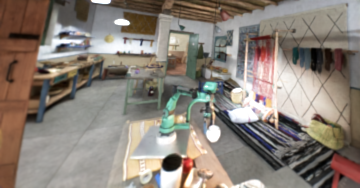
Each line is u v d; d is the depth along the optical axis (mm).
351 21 2386
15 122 1202
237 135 2288
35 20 1319
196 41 6190
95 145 1815
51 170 1398
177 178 588
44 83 2226
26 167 1394
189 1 4378
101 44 5222
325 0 2797
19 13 1276
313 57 2657
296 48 2971
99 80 4796
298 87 3033
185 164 773
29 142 1737
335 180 1314
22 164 1421
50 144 1747
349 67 2336
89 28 4935
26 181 1254
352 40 2344
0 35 1211
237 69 5143
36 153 1583
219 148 1956
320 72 2536
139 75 2989
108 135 2038
